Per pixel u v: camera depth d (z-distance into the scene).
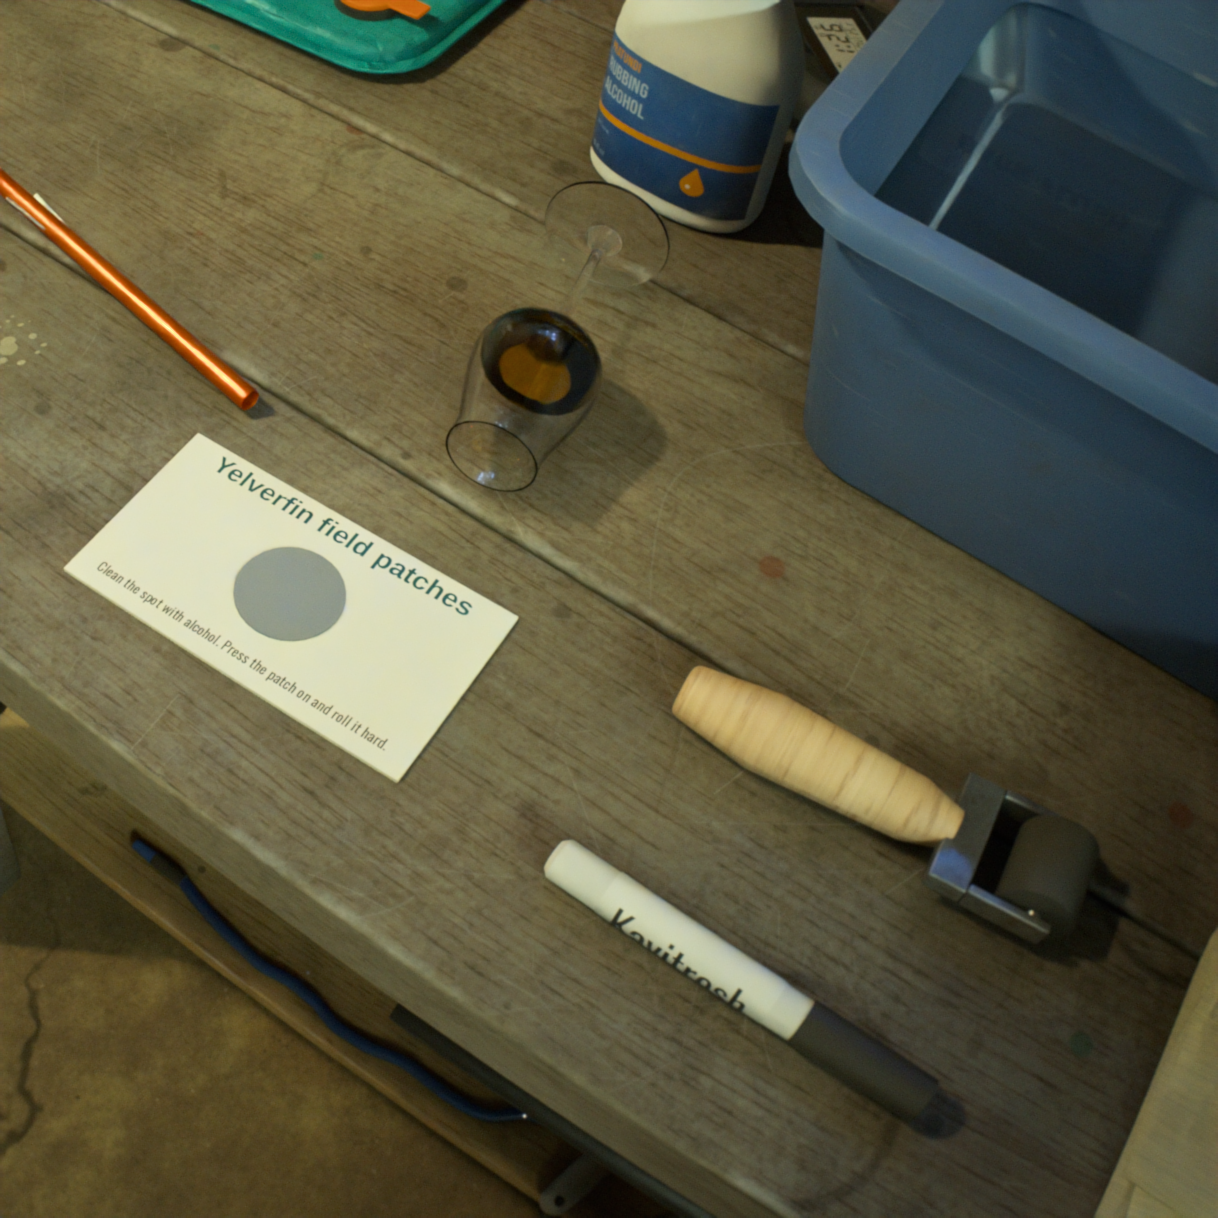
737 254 0.618
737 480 0.535
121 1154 1.133
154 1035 1.206
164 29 0.717
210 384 0.559
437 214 0.628
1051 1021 0.393
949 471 0.488
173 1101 1.166
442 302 0.592
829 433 0.522
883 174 0.518
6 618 0.486
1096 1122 0.370
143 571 0.499
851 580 0.506
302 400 0.556
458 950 0.414
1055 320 0.398
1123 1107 0.372
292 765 0.454
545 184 0.644
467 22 0.713
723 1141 0.373
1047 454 0.449
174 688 0.471
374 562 0.504
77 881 1.301
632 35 0.587
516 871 0.431
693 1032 0.396
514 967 0.410
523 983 0.407
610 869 0.418
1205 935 0.409
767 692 0.448
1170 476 0.416
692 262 0.614
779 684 0.477
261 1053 1.199
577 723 0.466
